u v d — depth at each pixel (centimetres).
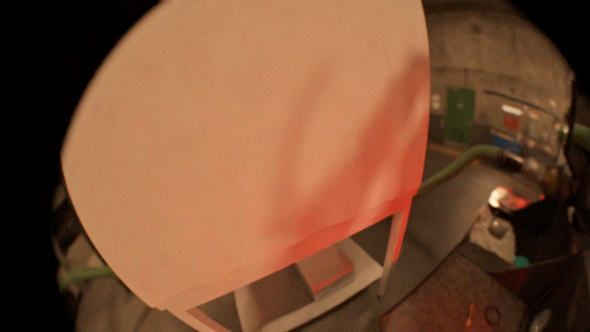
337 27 14.9
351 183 34.7
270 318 70.8
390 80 26.2
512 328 33.7
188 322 29.4
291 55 16.0
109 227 10.0
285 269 95.7
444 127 428.7
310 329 86.4
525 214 80.2
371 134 31.2
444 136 445.6
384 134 33.4
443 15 150.6
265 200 26.8
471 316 45.3
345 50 18.3
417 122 36.7
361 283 84.9
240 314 71.6
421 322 49.0
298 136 24.3
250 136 20.2
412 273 111.6
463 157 82.1
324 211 35.7
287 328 66.9
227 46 10.5
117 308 62.3
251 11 7.7
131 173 10.9
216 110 15.3
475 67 220.4
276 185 26.1
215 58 10.7
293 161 25.9
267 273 37.2
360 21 15.1
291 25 12.4
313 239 38.4
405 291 101.0
